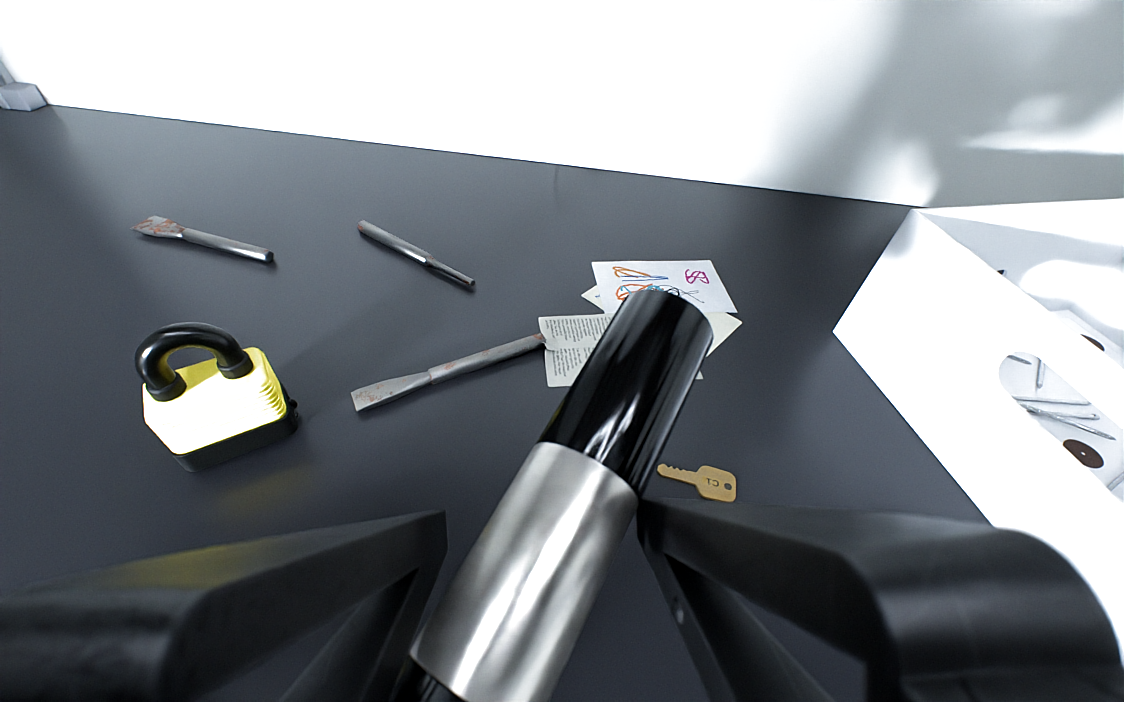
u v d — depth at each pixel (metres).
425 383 0.359
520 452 0.330
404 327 0.409
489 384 0.370
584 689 0.239
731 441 0.346
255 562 0.058
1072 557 0.270
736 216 0.565
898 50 0.498
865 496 0.321
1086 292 0.454
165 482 0.302
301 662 0.241
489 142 0.627
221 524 0.286
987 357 0.305
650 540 0.107
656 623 0.261
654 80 0.550
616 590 0.272
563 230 0.525
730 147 0.588
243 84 0.621
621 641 0.255
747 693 0.072
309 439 0.329
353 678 0.077
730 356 0.405
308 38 0.571
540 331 0.414
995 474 0.306
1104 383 0.249
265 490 0.302
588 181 0.606
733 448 0.342
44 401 0.339
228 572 0.053
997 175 0.567
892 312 0.370
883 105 0.534
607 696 0.238
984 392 0.309
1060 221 0.380
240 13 0.563
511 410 0.355
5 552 0.269
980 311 0.306
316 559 0.063
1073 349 0.261
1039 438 0.281
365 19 0.549
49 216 0.493
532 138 0.615
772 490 0.320
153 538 0.278
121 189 0.536
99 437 0.322
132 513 0.288
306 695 0.075
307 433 0.332
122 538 0.277
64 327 0.388
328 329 0.402
